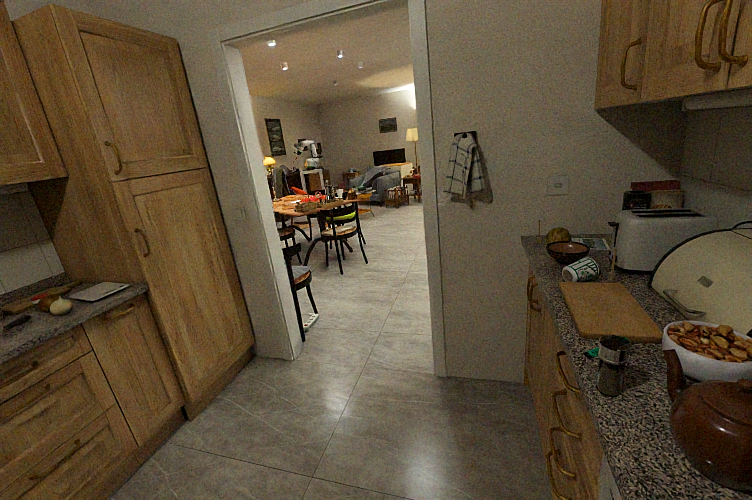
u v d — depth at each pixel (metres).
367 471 1.481
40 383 1.205
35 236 1.638
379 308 2.924
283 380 2.150
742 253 0.774
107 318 1.424
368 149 9.851
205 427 1.838
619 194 1.428
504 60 1.387
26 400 1.164
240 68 1.842
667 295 0.849
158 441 1.729
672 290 0.869
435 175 1.632
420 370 2.087
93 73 1.368
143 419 1.588
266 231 2.056
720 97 0.712
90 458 1.359
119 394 1.483
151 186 1.614
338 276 3.751
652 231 1.031
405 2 1.477
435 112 1.535
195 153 1.877
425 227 1.737
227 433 1.781
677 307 0.861
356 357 2.293
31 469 1.168
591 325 0.824
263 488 1.459
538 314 1.394
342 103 9.614
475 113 1.488
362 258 4.234
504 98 1.434
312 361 2.308
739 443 0.412
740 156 1.011
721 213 1.101
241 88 1.849
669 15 0.796
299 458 1.585
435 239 1.728
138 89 1.553
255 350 2.434
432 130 1.553
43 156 1.405
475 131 1.497
